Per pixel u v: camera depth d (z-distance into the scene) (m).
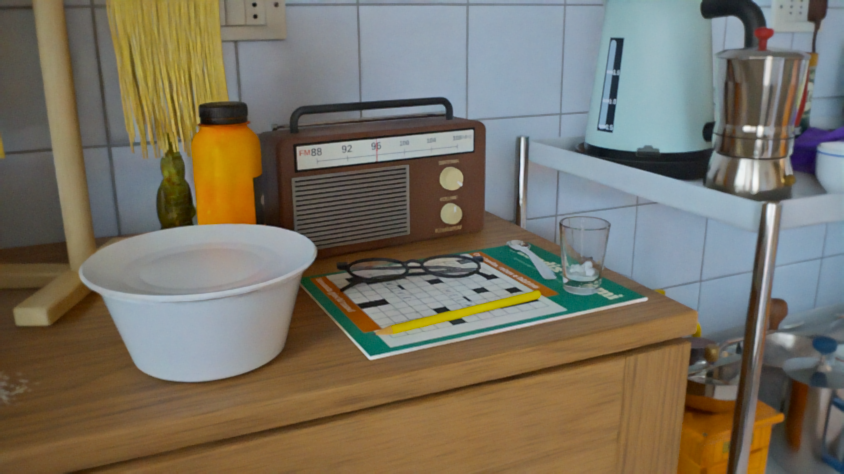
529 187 1.060
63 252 0.772
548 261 0.722
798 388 0.860
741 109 0.690
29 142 0.787
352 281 0.671
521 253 0.747
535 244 0.786
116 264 0.518
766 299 0.645
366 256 0.751
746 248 1.274
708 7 0.824
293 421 0.479
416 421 0.518
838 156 0.739
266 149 0.715
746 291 1.303
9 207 0.795
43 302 0.590
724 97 0.702
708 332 1.290
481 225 0.831
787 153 0.698
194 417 0.451
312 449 0.490
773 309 0.849
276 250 0.551
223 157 0.605
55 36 0.607
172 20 0.621
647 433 0.617
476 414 0.538
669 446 0.632
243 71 0.859
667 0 0.821
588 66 1.048
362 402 0.496
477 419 0.539
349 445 0.500
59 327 0.582
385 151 0.746
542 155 0.954
